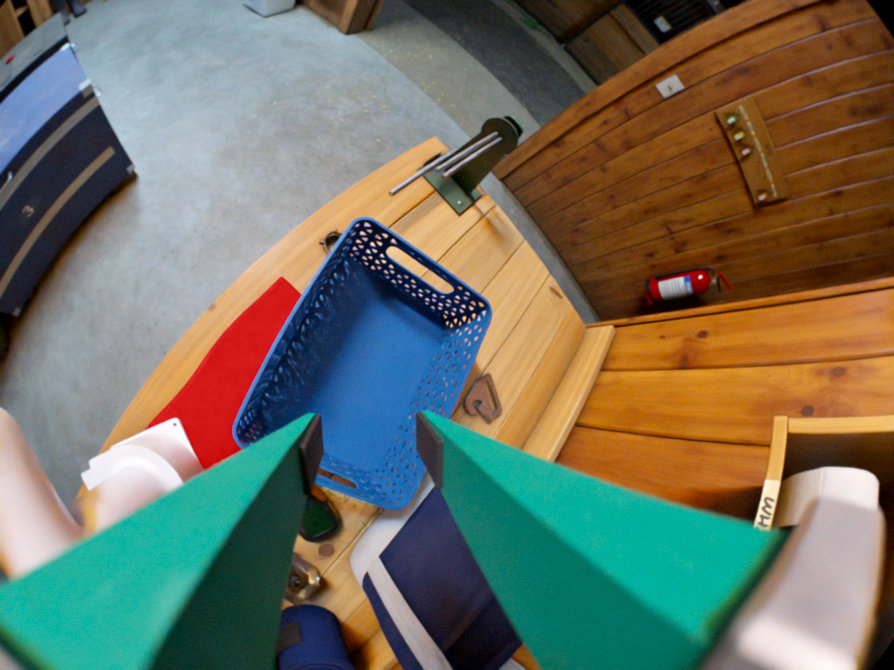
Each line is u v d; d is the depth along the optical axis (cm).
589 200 146.5
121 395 77.0
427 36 164.2
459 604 20.1
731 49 39.1
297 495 6.1
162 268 89.4
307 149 121.2
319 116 124.2
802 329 22.0
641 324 54.2
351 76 133.4
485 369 49.9
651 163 106.1
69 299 64.4
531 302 56.1
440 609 20.7
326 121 125.9
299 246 37.5
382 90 142.2
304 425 8.1
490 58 194.0
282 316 35.8
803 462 11.1
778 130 47.3
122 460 18.8
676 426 33.4
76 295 66.6
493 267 52.3
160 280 88.9
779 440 12.0
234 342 32.7
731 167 76.9
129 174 78.1
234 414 31.9
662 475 30.3
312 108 122.4
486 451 6.1
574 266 190.7
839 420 7.7
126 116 71.8
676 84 68.8
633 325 55.9
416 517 33.4
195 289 96.6
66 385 61.7
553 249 191.3
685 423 32.5
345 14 116.0
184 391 29.0
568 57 279.2
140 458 20.0
